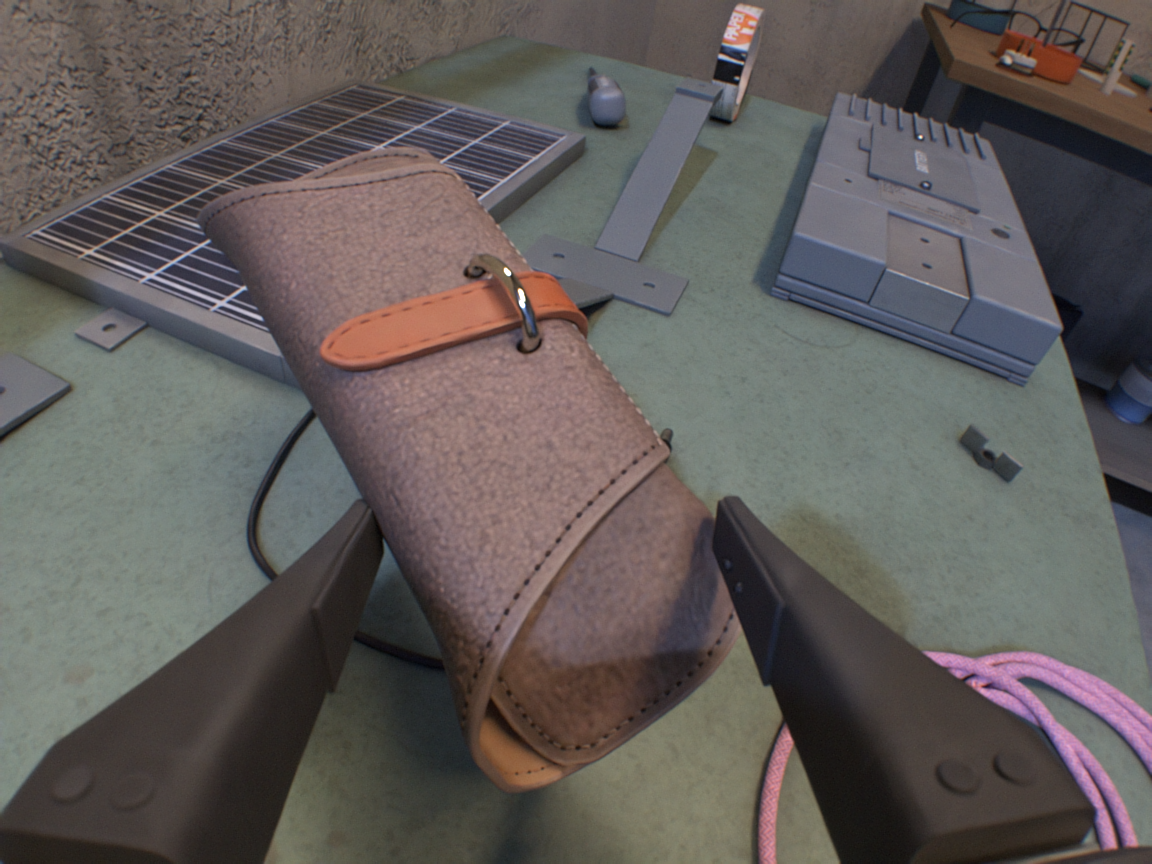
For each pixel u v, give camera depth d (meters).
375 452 0.122
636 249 0.409
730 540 0.122
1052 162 1.232
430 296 0.132
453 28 0.706
